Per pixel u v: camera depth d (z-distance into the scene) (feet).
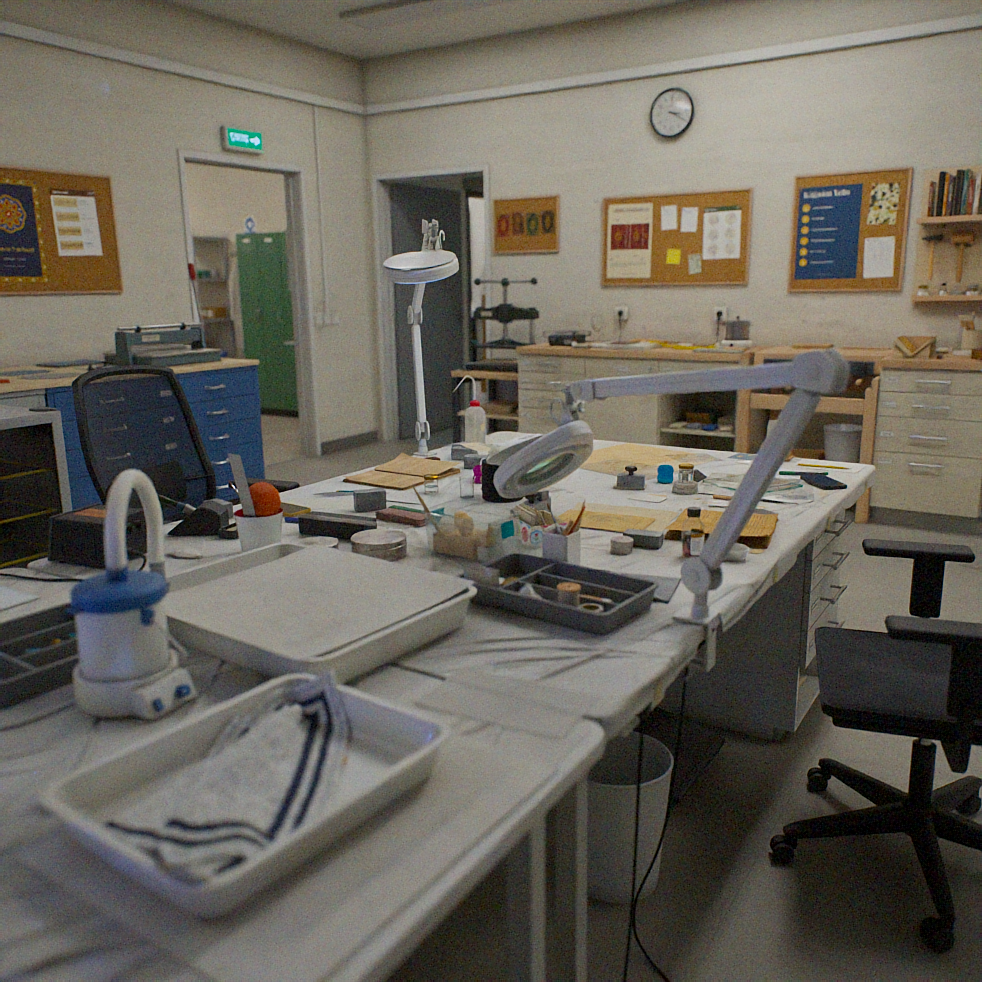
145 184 18.357
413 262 8.640
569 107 20.488
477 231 40.554
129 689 4.211
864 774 7.640
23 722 4.206
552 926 6.399
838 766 7.828
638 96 19.603
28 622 5.163
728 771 8.339
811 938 6.273
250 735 3.725
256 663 4.645
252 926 2.875
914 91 16.865
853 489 8.594
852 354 16.771
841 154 17.703
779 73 18.023
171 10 18.474
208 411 16.526
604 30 19.730
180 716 4.261
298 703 4.187
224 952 2.769
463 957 6.125
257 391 17.485
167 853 2.887
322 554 5.976
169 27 18.472
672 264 19.862
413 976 5.970
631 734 7.072
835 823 7.006
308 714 4.152
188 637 4.987
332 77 22.435
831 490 8.476
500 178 21.762
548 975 5.962
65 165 16.923
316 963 2.716
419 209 25.110
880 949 6.175
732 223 19.007
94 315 17.710
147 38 18.082
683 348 18.555
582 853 4.815
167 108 18.611
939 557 7.383
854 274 17.945
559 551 6.017
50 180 16.672
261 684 4.581
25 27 15.951
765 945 6.210
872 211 17.564
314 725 4.077
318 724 4.082
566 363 19.263
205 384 16.413
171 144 18.772
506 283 21.030
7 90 15.927
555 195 21.016
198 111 19.245
